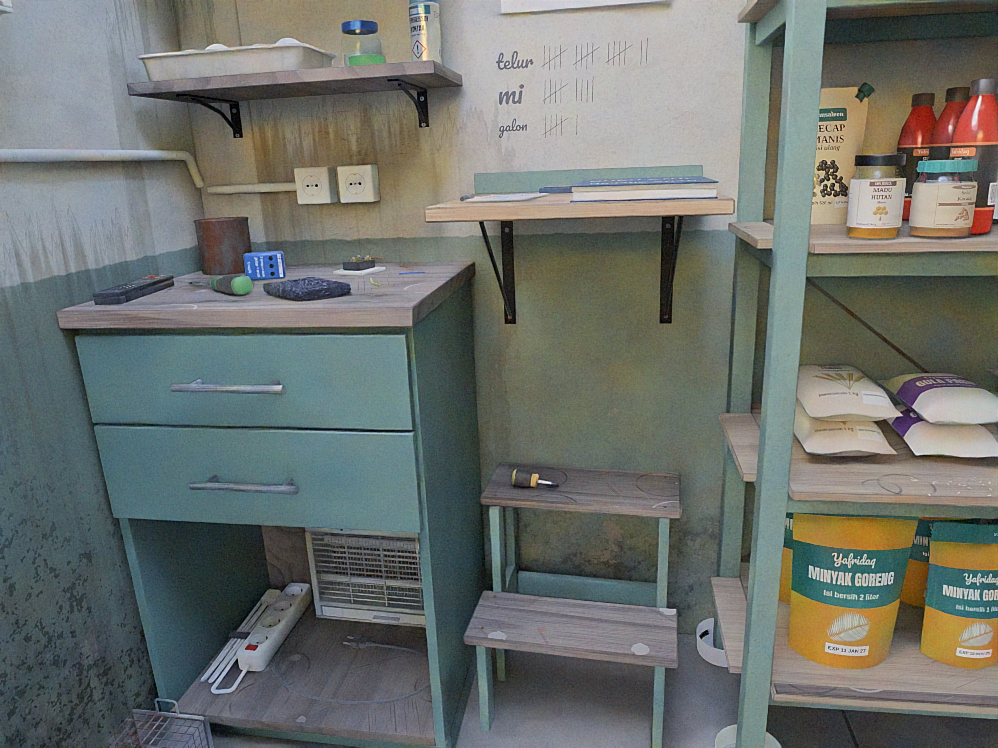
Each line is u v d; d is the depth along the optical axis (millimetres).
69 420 1120
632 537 1550
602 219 1365
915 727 1302
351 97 1374
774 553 1085
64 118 1101
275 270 1289
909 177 1153
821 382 1127
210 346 1059
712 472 1477
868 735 1291
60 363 1100
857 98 1130
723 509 1420
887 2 862
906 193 1161
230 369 1065
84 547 1153
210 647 1453
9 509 1006
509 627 1298
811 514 1162
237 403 1080
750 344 1315
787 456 1037
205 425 1101
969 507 1027
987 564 1136
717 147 1295
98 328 1076
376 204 1427
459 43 1314
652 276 1381
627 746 1295
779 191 950
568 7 1260
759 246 998
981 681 1135
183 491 1144
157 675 1296
